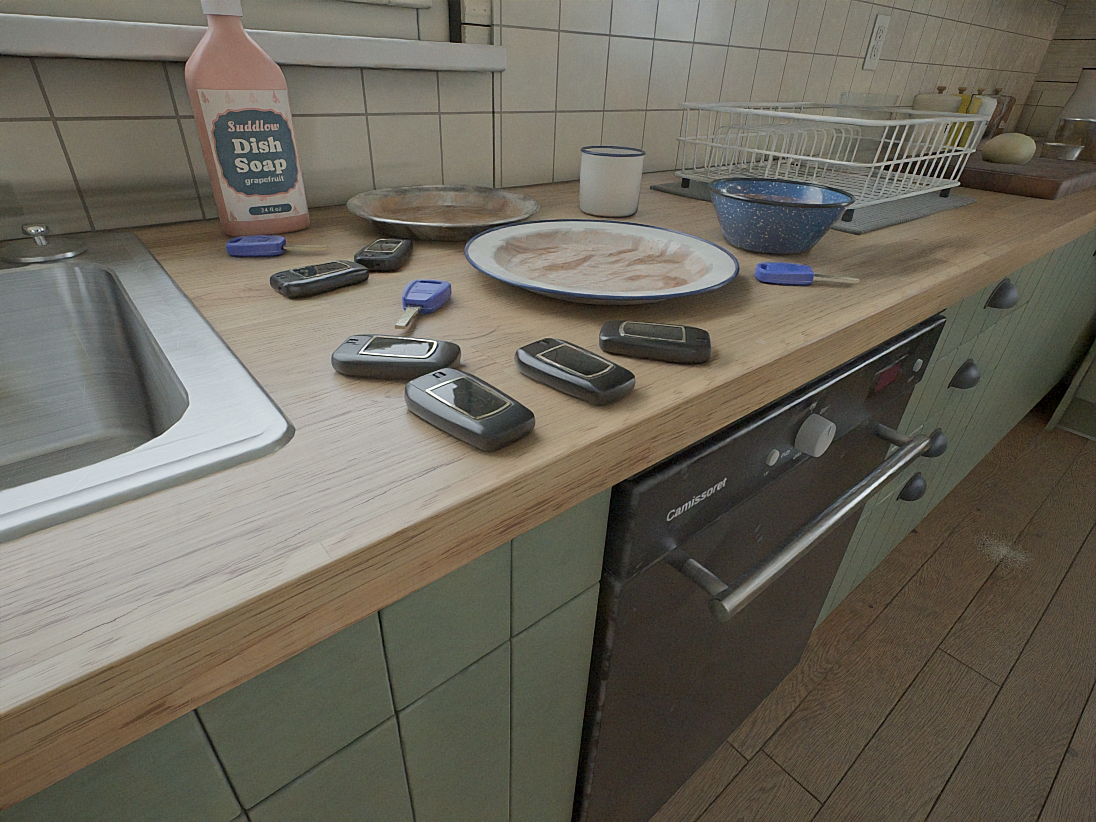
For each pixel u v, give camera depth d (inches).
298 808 13.56
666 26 39.23
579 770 25.08
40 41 19.72
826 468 27.41
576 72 36.22
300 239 24.74
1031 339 52.71
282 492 10.45
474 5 30.78
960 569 59.25
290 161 24.32
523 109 34.93
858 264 24.74
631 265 22.80
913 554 60.85
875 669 48.82
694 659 26.79
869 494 25.16
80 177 23.39
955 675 48.62
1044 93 89.43
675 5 38.97
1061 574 59.20
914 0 57.82
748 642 31.77
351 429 12.30
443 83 31.18
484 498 10.73
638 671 22.78
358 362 14.00
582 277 21.26
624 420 13.05
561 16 33.95
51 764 7.47
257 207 24.13
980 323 37.15
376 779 15.12
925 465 45.57
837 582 42.82
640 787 30.14
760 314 19.13
